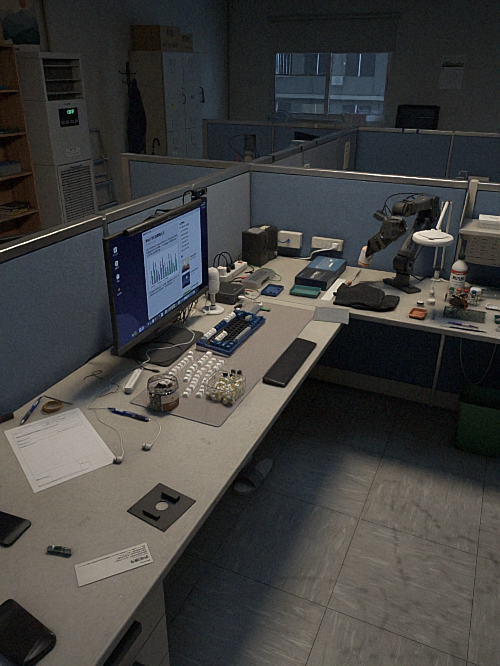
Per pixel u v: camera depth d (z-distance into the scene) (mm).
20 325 1614
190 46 6820
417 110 7490
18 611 1010
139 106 6119
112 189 6357
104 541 1180
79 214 5560
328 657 1721
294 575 1997
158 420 1583
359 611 1867
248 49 8304
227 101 8717
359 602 1899
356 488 2412
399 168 4705
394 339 2908
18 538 1184
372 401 3040
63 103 5093
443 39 7233
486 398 2662
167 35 6290
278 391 1729
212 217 2587
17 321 1601
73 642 973
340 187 2710
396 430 2799
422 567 2034
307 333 2107
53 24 5280
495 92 7227
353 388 3161
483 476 2490
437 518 2255
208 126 5266
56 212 5351
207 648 1745
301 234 2873
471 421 2559
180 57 6525
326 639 1775
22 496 1300
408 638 1781
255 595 1920
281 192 2846
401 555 2083
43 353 1723
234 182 2732
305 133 4668
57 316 1750
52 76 5007
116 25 6079
